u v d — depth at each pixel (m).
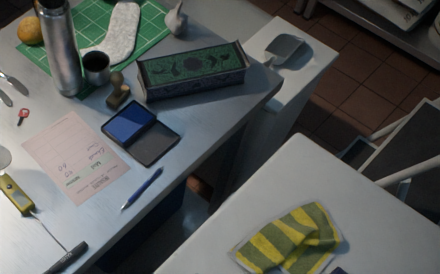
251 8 1.357
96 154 0.929
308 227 0.842
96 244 0.851
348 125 2.002
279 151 0.932
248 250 0.836
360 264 0.832
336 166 0.915
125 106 0.957
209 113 0.968
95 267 1.534
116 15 1.068
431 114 1.160
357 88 2.084
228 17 1.435
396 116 2.019
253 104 0.977
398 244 0.847
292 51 1.239
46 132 0.951
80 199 0.888
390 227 0.861
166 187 0.900
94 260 0.869
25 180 0.907
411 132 1.139
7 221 0.871
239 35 1.452
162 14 1.080
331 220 0.864
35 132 0.952
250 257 0.830
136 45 1.042
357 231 0.858
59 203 0.886
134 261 1.541
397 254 0.839
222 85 0.989
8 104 0.974
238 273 0.827
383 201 0.883
